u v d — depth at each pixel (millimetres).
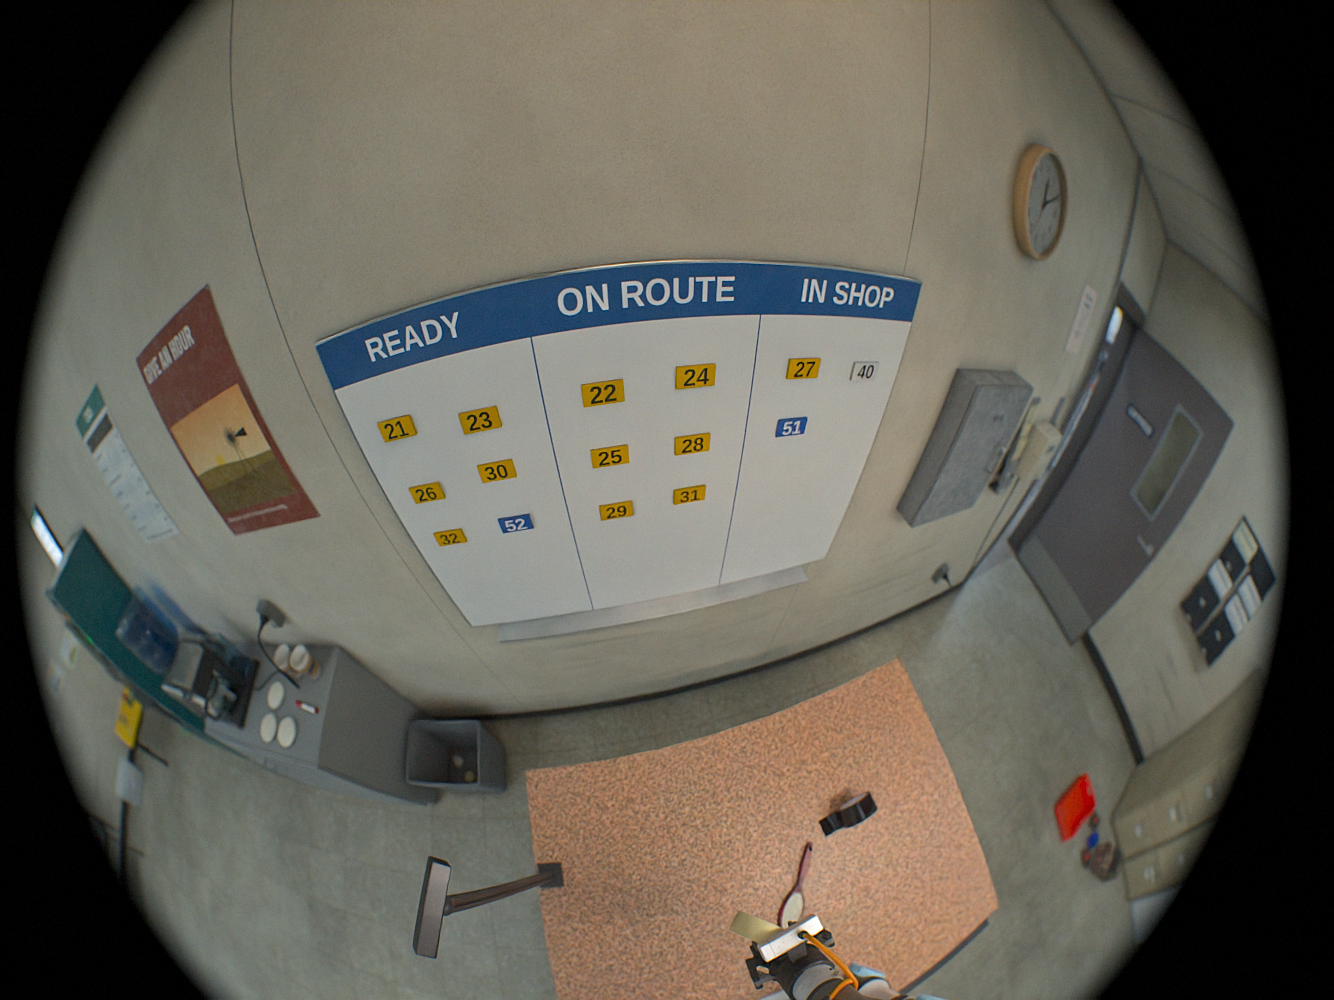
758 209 479
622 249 492
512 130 347
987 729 1330
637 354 593
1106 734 907
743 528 946
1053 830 729
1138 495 1001
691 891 590
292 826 939
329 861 894
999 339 709
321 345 433
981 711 1415
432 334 490
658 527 876
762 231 503
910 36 254
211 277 270
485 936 866
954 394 778
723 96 359
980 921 326
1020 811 923
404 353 494
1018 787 1024
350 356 464
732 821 706
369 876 922
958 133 368
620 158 404
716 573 1056
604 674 1418
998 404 740
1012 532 2182
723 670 1665
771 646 1602
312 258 355
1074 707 1172
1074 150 296
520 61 284
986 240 520
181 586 632
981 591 1968
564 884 598
